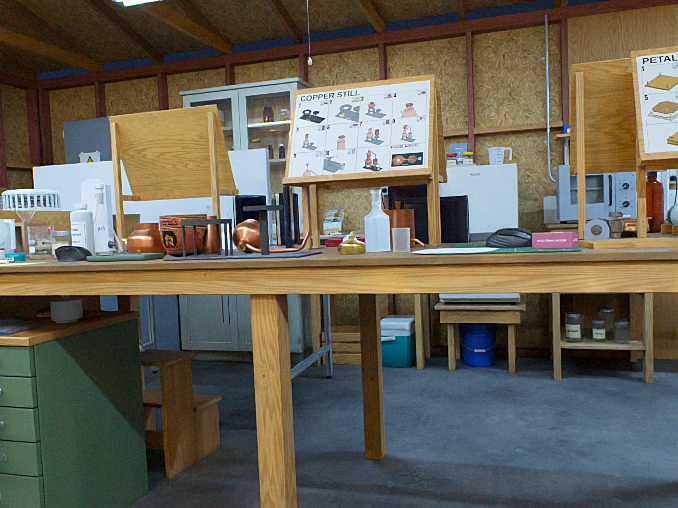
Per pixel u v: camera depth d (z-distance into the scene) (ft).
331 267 4.481
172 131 7.034
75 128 14.834
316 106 6.061
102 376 6.468
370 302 7.797
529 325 13.632
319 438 8.779
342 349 13.187
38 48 14.336
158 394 8.746
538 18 12.862
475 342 12.521
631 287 3.876
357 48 14.242
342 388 11.387
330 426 9.279
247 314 13.668
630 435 8.384
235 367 13.468
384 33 13.876
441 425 9.114
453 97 13.792
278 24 14.421
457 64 13.715
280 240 7.916
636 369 11.863
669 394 10.169
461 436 8.619
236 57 15.031
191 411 7.993
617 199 10.969
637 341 11.399
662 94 5.048
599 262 3.923
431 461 7.773
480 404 10.058
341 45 14.201
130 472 6.884
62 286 5.238
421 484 7.109
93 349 6.343
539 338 13.586
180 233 5.658
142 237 6.083
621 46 12.421
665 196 11.637
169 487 7.319
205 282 4.810
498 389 10.888
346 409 10.092
